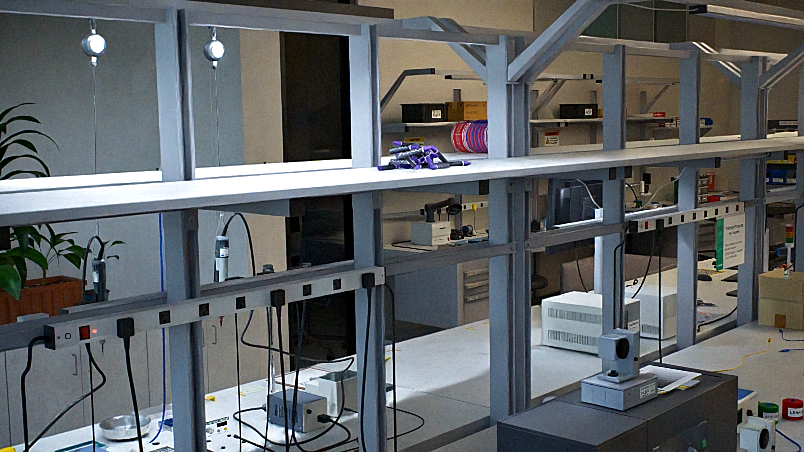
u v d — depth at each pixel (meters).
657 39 9.151
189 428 2.129
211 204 1.669
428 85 6.830
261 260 5.814
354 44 2.489
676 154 2.932
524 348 3.048
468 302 6.109
